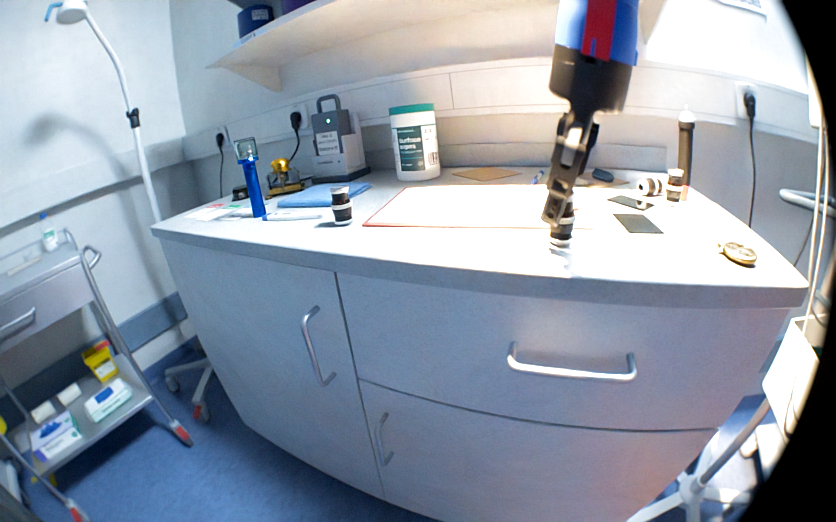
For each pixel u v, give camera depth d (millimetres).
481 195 490
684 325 180
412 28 725
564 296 240
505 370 314
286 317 501
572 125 205
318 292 432
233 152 1283
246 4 832
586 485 294
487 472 394
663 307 193
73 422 631
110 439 900
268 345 578
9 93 630
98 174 1029
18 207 717
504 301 288
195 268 639
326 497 747
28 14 587
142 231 1289
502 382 321
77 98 923
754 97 232
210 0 1048
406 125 642
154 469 803
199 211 753
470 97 670
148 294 1317
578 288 231
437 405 393
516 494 380
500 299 290
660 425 209
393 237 386
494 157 732
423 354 371
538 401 302
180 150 1384
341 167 796
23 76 668
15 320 461
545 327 272
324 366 498
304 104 914
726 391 145
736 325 138
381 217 456
